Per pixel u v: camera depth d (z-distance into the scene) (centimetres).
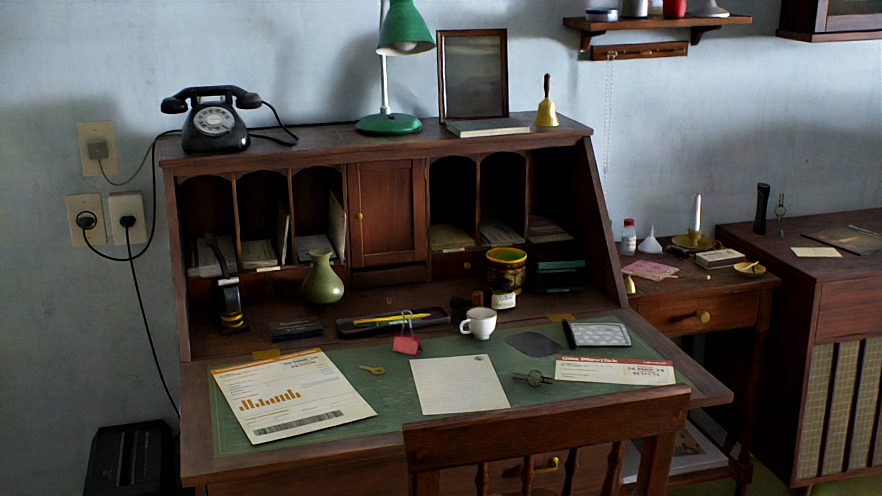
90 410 221.9
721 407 256.1
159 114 204.7
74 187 204.8
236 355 175.4
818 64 243.9
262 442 144.4
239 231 195.3
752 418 228.0
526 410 124.4
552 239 212.9
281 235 204.6
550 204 228.0
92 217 207.1
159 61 201.2
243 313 194.6
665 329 212.8
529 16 219.5
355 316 192.1
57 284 210.5
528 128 201.5
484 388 161.0
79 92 199.0
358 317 188.1
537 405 125.4
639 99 233.7
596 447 204.1
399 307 196.3
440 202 226.7
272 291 202.8
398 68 215.3
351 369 168.9
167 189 182.4
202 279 196.4
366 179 199.1
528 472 129.0
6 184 201.0
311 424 149.8
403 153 195.5
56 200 204.7
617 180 239.3
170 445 217.7
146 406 225.2
